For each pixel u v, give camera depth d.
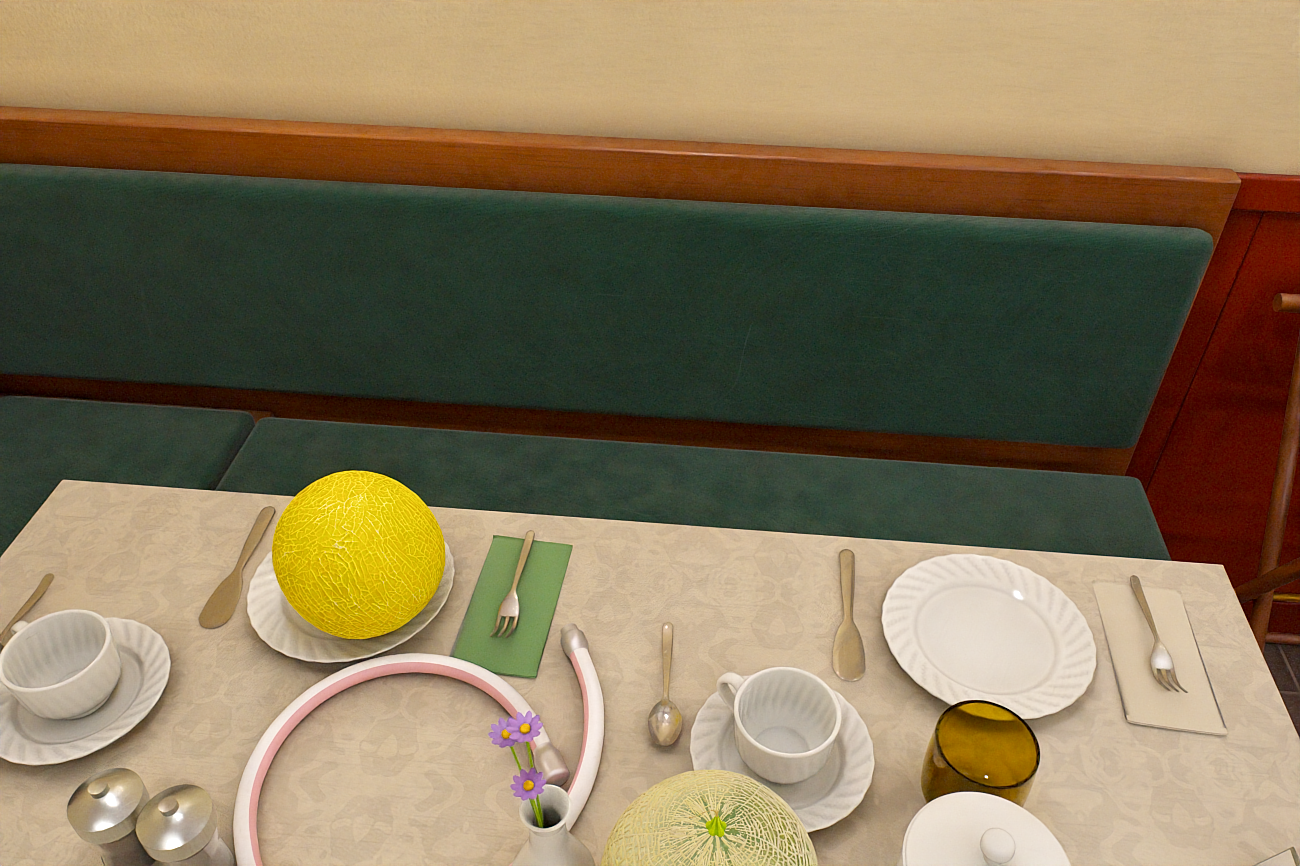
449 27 1.330
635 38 1.317
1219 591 1.001
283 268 1.466
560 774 0.818
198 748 0.853
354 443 1.577
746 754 0.802
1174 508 1.735
